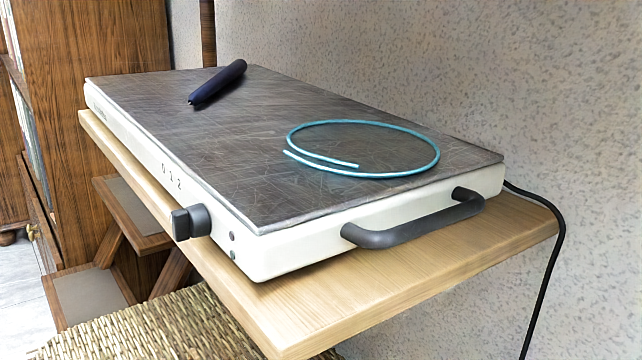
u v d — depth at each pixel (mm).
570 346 483
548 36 436
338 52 687
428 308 644
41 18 1015
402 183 373
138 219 988
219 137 451
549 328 498
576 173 441
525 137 476
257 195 342
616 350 445
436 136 483
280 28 798
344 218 337
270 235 306
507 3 462
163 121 488
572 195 449
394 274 357
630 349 434
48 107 1083
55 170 1139
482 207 374
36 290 1851
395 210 367
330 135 471
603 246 435
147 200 469
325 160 406
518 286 519
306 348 298
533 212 461
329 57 706
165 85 627
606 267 437
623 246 421
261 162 399
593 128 421
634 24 379
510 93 479
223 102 564
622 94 396
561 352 493
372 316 329
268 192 347
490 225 433
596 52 406
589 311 459
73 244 1229
